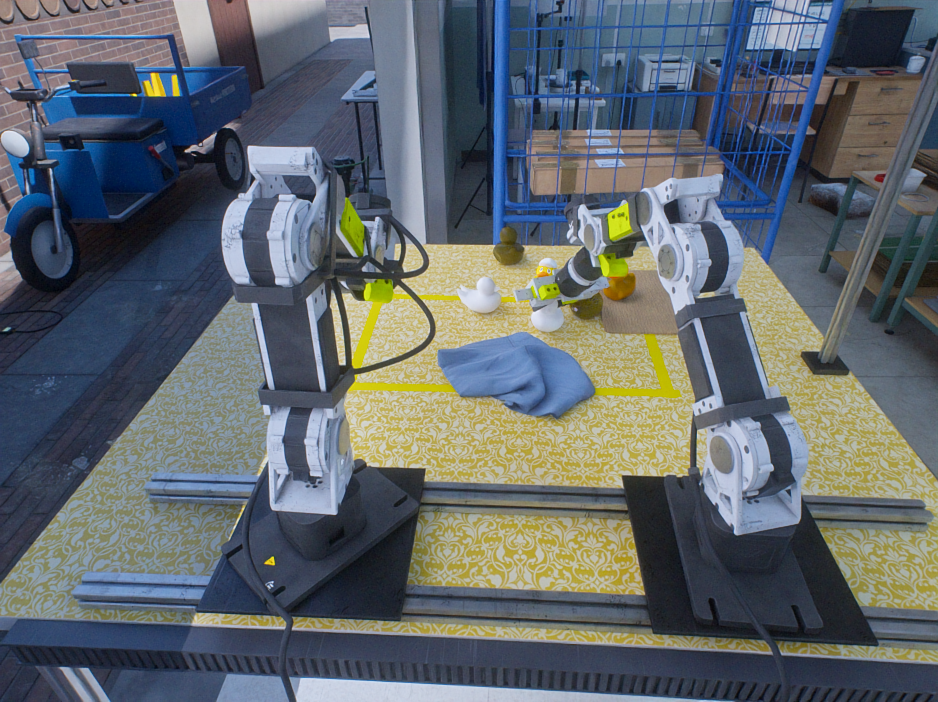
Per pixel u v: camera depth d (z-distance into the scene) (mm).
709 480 696
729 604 658
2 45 3758
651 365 1108
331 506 679
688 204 773
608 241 877
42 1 4105
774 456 621
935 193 2816
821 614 659
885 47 4334
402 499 793
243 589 694
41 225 3201
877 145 4392
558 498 807
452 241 3831
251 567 687
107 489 874
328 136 5967
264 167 583
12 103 3830
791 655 663
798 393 1034
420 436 957
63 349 2861
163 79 4774
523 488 822
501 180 1656
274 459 659
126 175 3706
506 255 1428
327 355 631
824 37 1459
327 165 604
